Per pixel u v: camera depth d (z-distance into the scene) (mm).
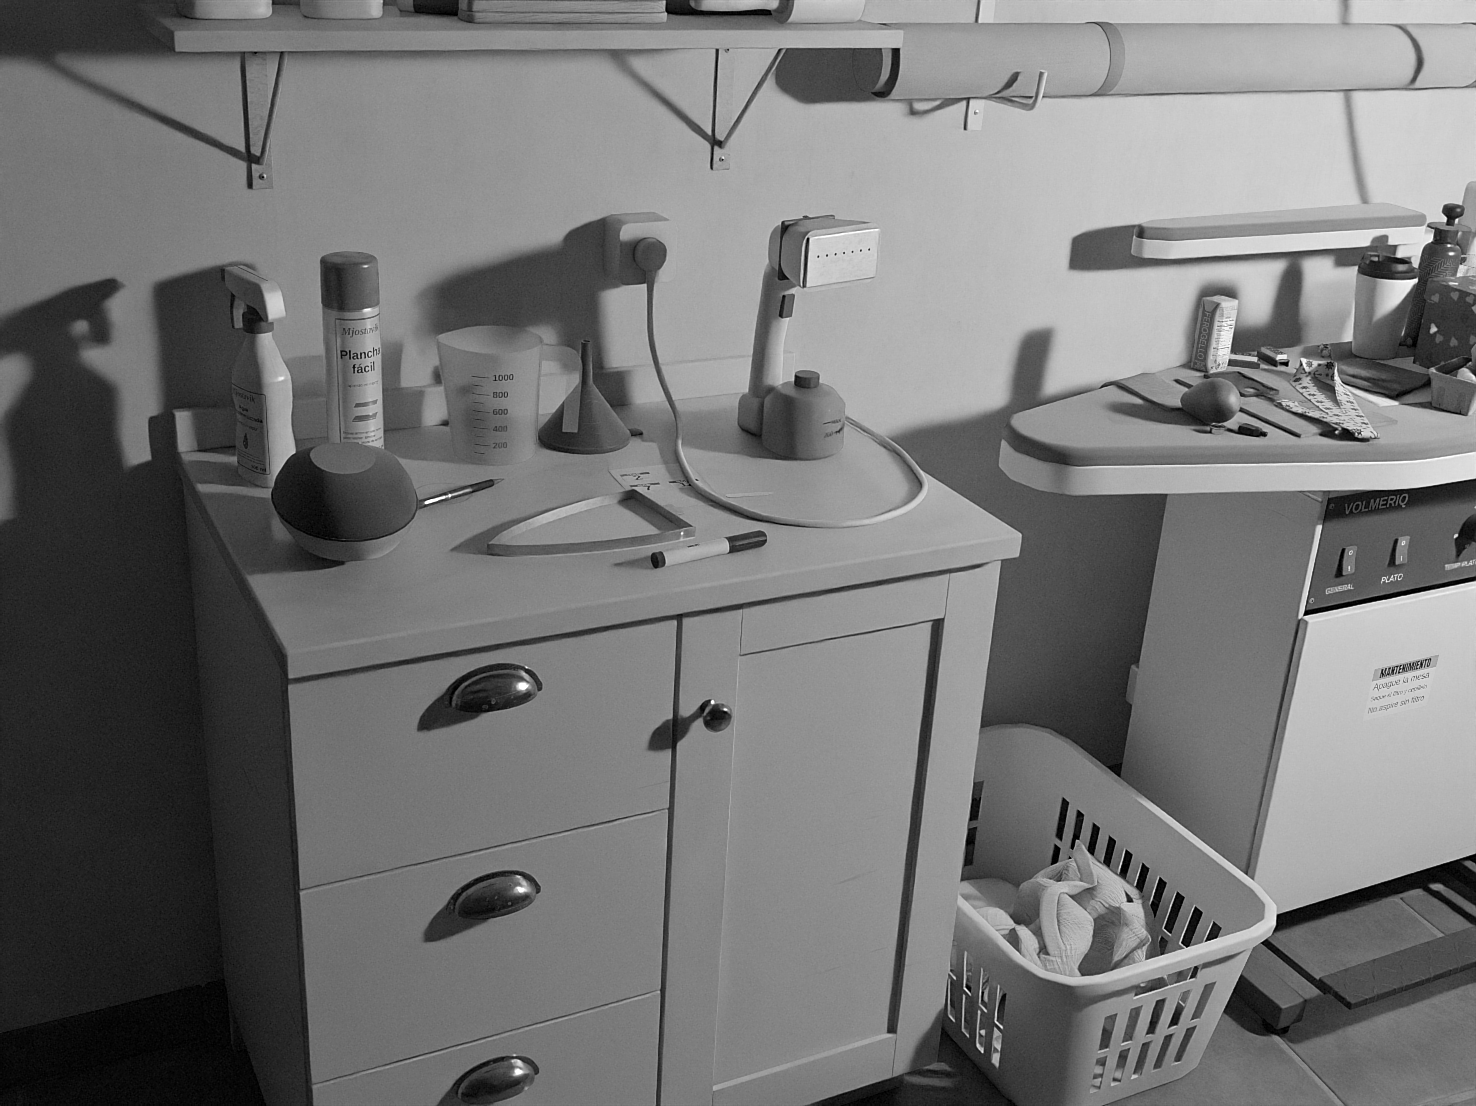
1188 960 2154
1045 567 2685
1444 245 2466
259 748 1739
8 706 1999
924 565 1825
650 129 2090
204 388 1960
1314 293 2724
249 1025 2101
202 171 1866
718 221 2182
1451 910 2747
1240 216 2488
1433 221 2785
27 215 1802
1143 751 2639
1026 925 2448
